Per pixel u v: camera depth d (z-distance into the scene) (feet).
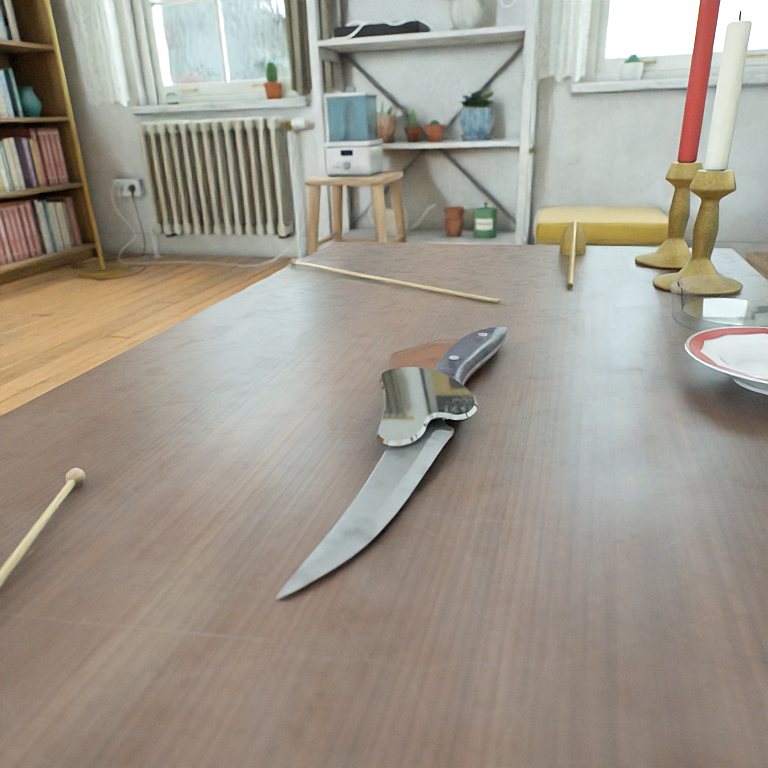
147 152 10.323
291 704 0.671
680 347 1.635
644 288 2.193
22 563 0.908
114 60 9.900
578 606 0.789
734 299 2.026
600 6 8.358
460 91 9.000
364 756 0.612
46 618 0.803
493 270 2.535
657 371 1.490
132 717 0.663
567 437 1.202
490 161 9.247
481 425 1.262
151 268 10.295
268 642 0.752
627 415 1.280
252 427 1.292
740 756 0.599
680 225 2.461
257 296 2.286
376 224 7.734
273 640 0.755
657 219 7.312
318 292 2.308
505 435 1.219
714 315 1.877
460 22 8.020
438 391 1.268
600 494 1.018
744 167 8.367
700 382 1.421
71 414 1.384
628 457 1.124
